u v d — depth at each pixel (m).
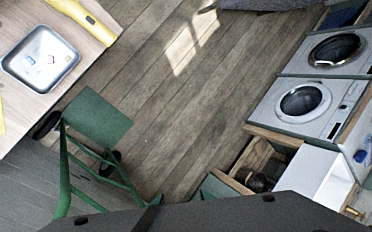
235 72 1.983
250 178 1.866
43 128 1.133
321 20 2.377
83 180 1.254
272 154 2.302
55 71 0.525
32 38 0.490
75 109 1.363
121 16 1.399
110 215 0.108
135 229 0.075
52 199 0.861
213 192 1.806
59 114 1.212
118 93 1.486
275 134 1.855
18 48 0.478
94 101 1.412
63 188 0.526
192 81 1.769
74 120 1.372
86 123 1.412
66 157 0.722
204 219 0.090
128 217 0.102
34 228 0.656
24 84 0.485
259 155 2.079
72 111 1.357
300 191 1.419
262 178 1.979
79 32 0.537
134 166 1.655
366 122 1.478
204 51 1.770
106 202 1.203
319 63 1.948
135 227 0.077
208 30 1.750
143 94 1.578
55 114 1.188
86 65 0.559
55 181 1.010
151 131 1.670
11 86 0.491
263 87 2.216
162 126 1.710
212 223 0.085
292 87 1.976
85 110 1.394
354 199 1.670
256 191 1.967
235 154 2.199
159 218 0.097
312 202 0.096
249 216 0.088
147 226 0.077
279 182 1.551
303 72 2.072
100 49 0.569
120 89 1.488
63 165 0.654
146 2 1.462
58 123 1.284
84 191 1.132
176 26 1.604
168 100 1.692
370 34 1.846
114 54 1.423
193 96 1.803
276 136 1.835
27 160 1.003
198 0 1.653
